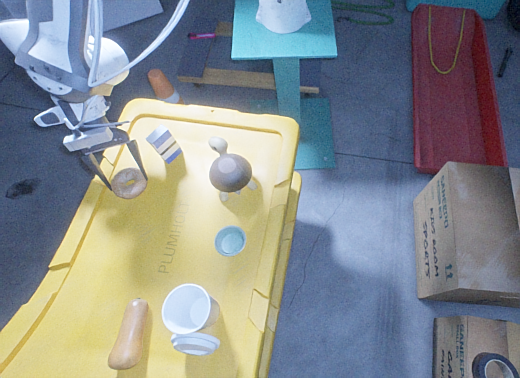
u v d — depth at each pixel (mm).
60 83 560
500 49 2050
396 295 1406
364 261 1463
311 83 1703
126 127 901
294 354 1300
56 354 686
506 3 2234
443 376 1179
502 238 1093
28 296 1368
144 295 732
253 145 906
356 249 1484
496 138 1654
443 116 1808
